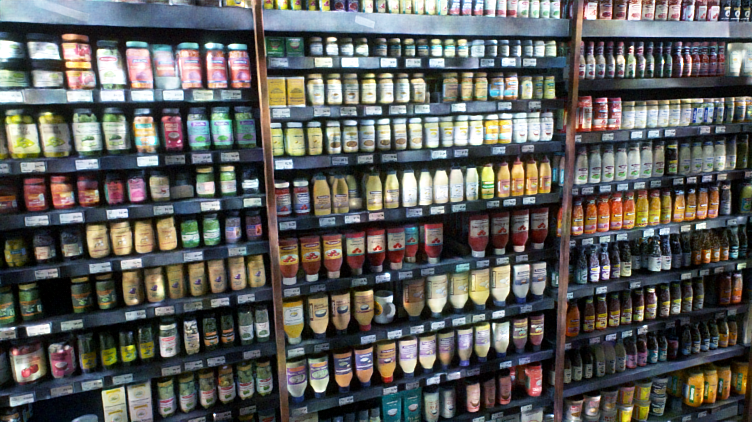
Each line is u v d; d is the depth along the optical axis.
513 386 2.493
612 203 2.423
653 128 2.445
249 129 1.777
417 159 1.992
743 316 2.886
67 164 1.594
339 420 2.102
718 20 2.438
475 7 1.991
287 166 1.815
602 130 2.302
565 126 2.239
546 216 2.284
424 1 1.928
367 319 2.062
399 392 2.207
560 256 2.273
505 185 2.176
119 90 1.596
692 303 2.723
